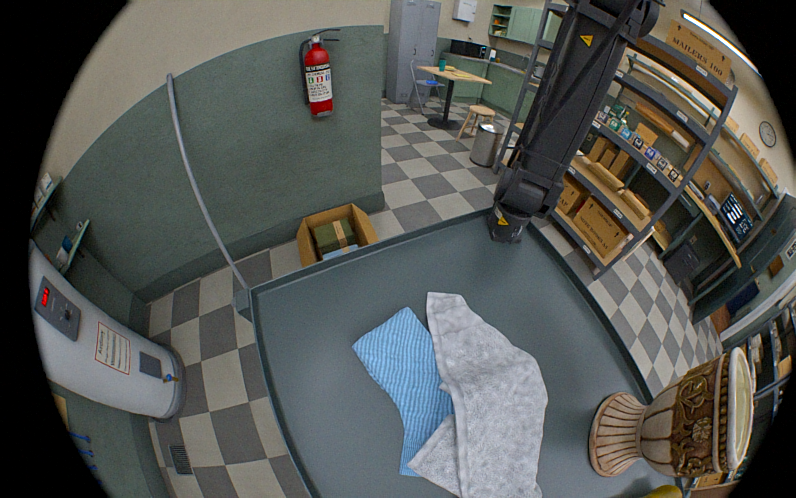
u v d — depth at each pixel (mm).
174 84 363
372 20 619
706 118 756
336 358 230
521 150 210
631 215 1093
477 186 1921
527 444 171
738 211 676
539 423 184
